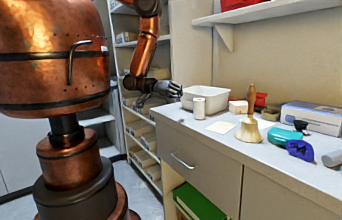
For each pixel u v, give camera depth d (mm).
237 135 542
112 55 2297
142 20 685
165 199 1025
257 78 884
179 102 956
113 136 2121
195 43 988
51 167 659
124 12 1565
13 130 1429
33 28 468
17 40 463
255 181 464
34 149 1534
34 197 676
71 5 520
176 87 665
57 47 500
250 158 451
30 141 1507
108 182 764
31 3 460
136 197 1533
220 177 571
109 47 2257
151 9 661
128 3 684
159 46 1528
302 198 376
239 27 910
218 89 845
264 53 832
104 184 743
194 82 1042
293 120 604
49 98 524
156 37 719
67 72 527
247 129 521
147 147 1476
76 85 554
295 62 736
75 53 531
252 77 904
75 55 532
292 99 772
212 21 807
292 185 377
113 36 1623
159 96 1695
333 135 528
